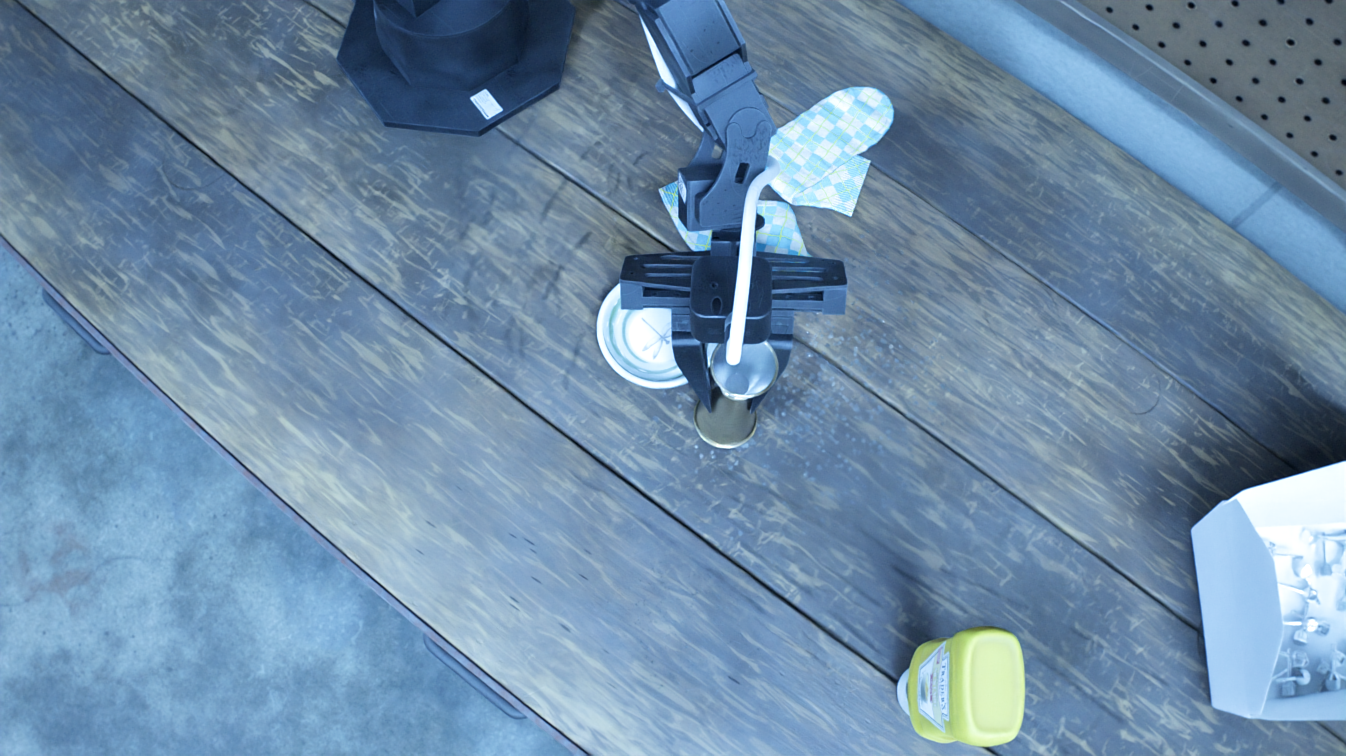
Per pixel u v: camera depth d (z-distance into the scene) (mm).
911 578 732
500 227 813
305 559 1596
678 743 685
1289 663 706
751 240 549
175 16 875
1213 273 831
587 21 885
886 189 840
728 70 577
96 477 1621
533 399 765
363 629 1563
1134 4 725
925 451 765
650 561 728
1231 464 772
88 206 804
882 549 738
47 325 1709
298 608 1568
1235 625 668
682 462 754
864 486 753
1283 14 639
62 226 797
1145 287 822
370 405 757
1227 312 819
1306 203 743
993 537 744
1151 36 738
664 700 695
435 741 1511
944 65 889
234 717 1504
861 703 699
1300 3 623
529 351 778
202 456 1644
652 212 822
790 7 902
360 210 813
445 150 835
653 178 833
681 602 719
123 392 1674
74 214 801
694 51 545
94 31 867
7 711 1479
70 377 1678
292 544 1603
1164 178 868
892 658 711
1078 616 726
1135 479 764
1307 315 823
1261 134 728
